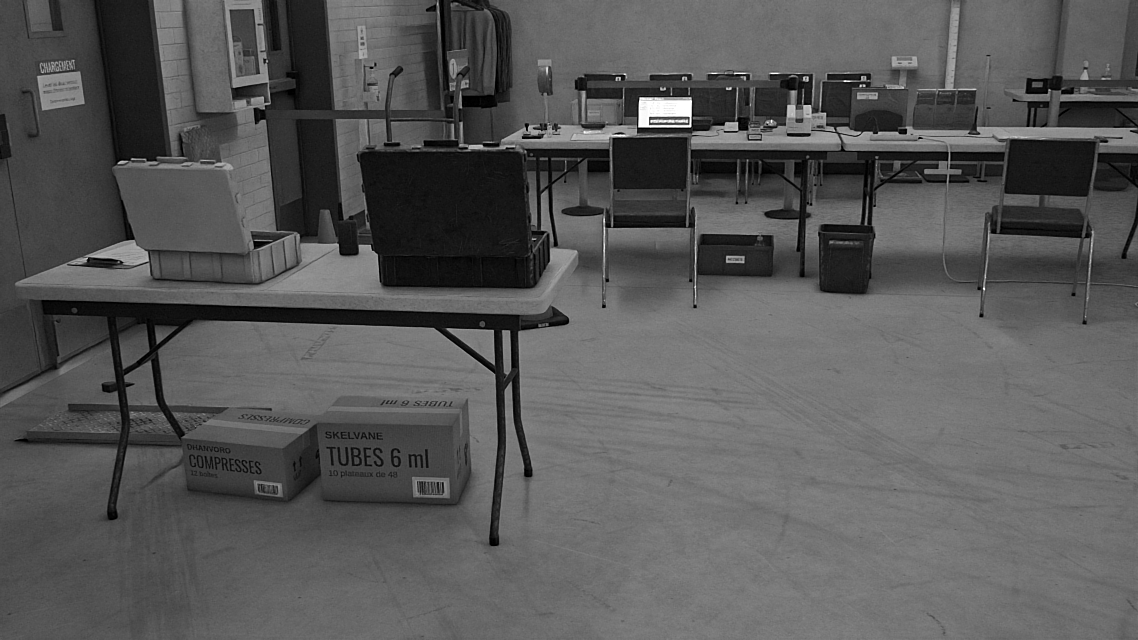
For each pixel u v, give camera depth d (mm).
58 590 2884
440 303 2847
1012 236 6912
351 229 3301
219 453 3399
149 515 3303
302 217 7140
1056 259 6299
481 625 2695
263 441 3382
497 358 3068
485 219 2791
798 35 9150
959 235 6963
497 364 3073
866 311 5320
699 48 9312
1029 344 4782
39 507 3366
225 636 2663
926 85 9097
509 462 3645
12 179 4355
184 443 3423
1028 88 8278
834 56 9151
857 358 4633
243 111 5768
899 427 3887
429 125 9019
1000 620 2679
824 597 2796
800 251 6022
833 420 3961
